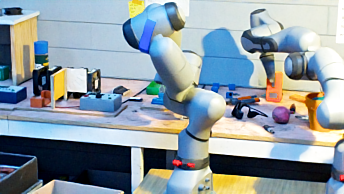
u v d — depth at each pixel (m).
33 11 4.097
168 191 3.007
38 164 4.334
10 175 2.299
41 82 3.791
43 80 3.806
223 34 3.925
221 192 3.101
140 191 3.104
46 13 4.118
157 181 3.205
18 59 3.945
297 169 3.997
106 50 4.091
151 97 3.770
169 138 3.333
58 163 4.304
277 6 3.832
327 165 3.956
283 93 3.839
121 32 4.047
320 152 3.195
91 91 3.701
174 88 2.905
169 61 2.828
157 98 3.641
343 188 2.896
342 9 3.761
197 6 3.923
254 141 3.249
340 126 2.857
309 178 3.994
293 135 3.243
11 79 4.073
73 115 3.484
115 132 3.384
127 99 3.734
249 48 3.465
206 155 3.045
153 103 3.617
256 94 3.835
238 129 3.313
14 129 3.494
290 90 3.914
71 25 4.103
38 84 3.804
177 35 3.025
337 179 2.922
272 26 3.479
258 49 3.409
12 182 2.312
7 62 4.236
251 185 3.172
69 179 4.264
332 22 3.788
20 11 4.003
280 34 3.297
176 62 2.841
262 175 4.048
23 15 3.982
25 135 3.488
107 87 3.938
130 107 3.609
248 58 3.924
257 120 3.435
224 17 3.905
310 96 3.348
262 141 3.241
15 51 3.906
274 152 3.240
